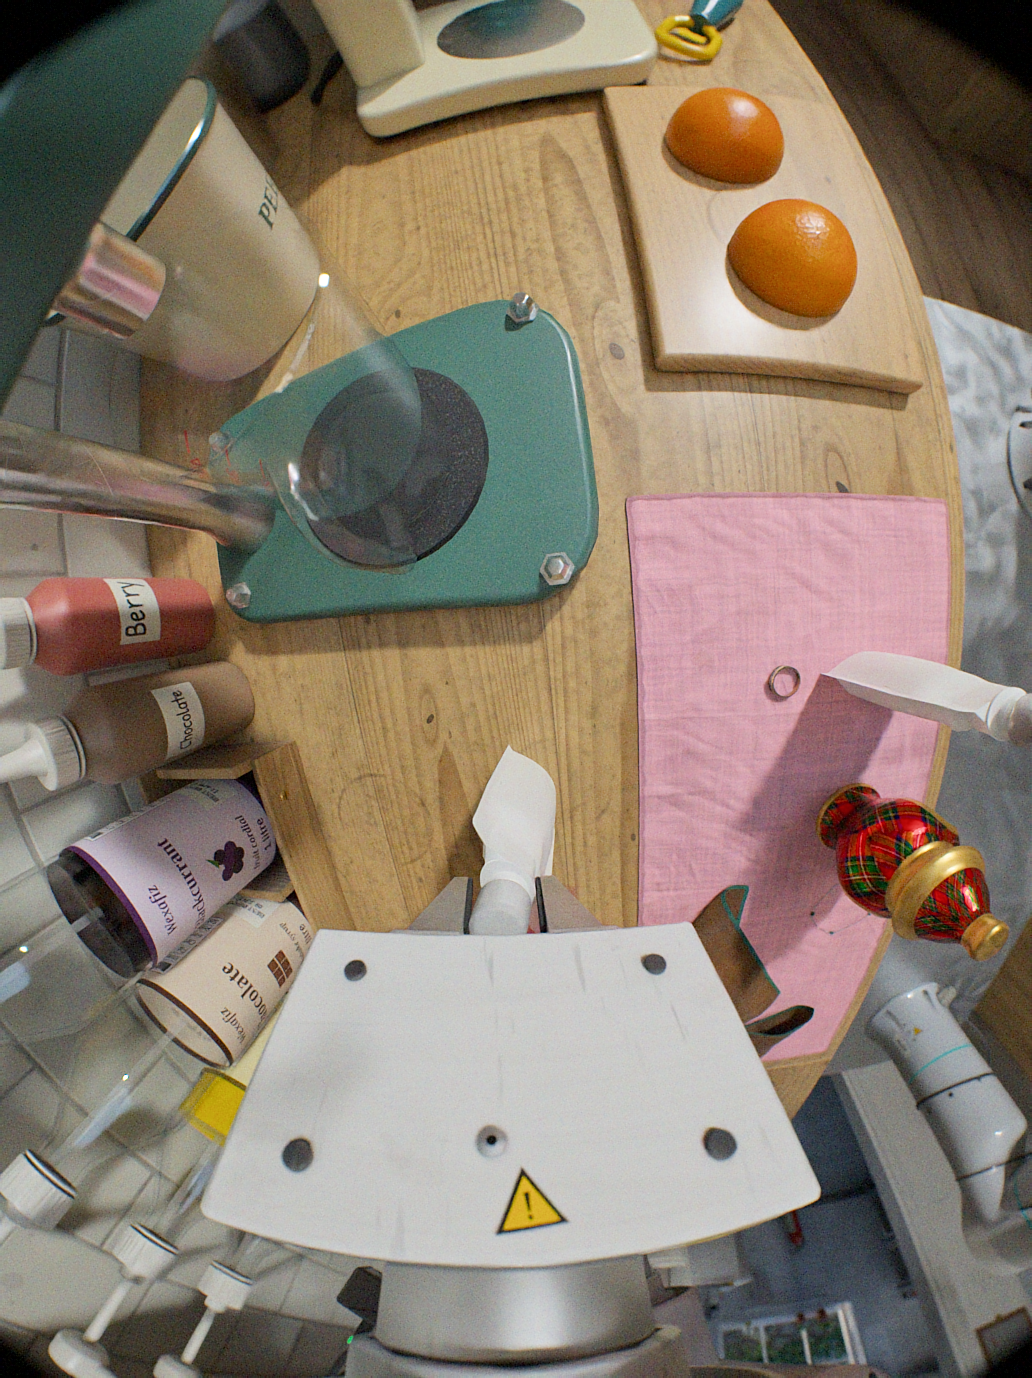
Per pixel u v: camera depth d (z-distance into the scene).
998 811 0.331
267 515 0.197
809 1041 0.279
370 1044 0.070
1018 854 0.337
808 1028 0.274
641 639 0.213
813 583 0.188
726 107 0.075
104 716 0.156
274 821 0.239
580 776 0.242
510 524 0.184
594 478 0.176
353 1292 0.090
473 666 0.234
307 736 0.268
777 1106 0.052
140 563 0.244
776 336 0.142
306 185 0.152
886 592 0.180
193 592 0.235
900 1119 0.896
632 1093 0.060
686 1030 0.072
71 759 0.140
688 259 0.137
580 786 0.244
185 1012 0.159
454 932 0.124
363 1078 0.063
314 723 0.264
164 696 0.193
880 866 0.154
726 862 0.241
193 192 0.075
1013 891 0.350
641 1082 0.062
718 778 0.227
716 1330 1.176
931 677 0.131
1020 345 0.181
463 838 0.269
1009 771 0.317
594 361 0.176
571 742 0.237
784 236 0.103
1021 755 0.308
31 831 0.156
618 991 0.084
